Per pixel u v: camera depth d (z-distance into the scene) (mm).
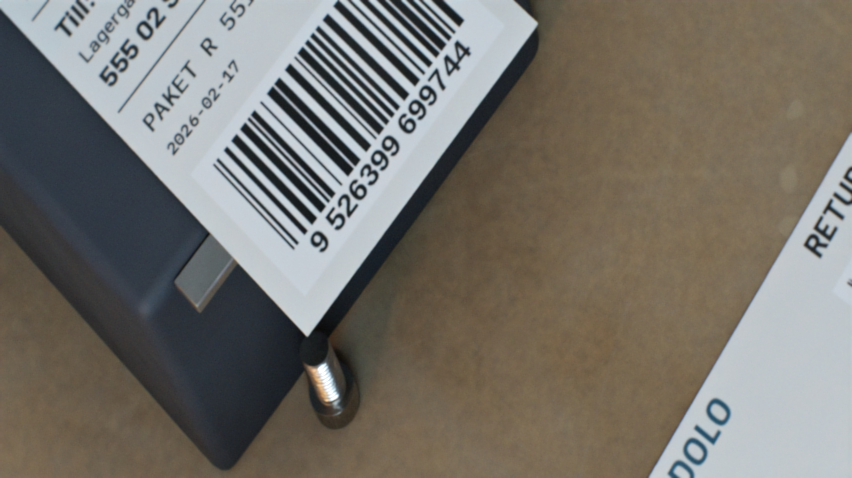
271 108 571
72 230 572
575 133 641
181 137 573
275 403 625
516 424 616
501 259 633
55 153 579
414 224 641
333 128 566
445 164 636
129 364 629
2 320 654
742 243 621
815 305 611
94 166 576
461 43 568
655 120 638
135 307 563
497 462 614
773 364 608
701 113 636
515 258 632
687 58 642
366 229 556
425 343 629
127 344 606
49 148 580
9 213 627
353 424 625
